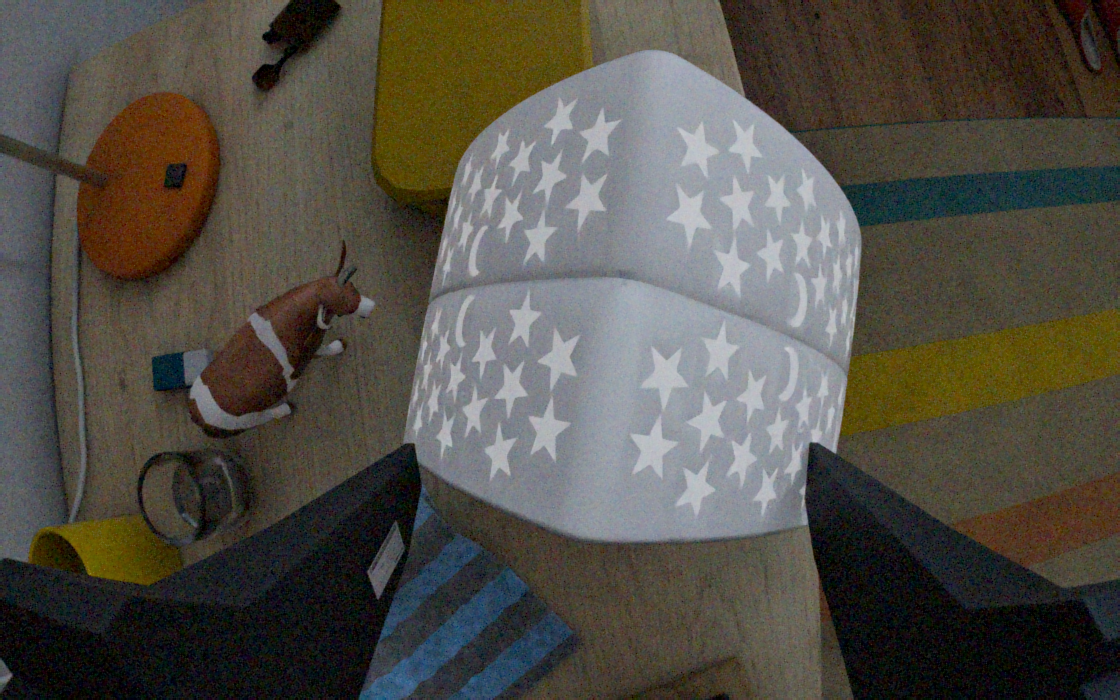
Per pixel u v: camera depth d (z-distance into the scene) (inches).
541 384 3.68
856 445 38.76
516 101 13.00
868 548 3.59
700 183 3.63
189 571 3.08
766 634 13.83
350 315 15.67
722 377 3.78
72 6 17.96
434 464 4.64
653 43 15.09
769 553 13.97
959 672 2.51
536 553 14.70
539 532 14.72
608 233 3.50
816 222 4.50
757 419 4.04
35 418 16.26
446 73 13.26
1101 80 37.17
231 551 3.33
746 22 41.63
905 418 38.38
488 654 14.55
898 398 38.54
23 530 14.80
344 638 3.74
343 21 16.33
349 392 15.55
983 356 37.79
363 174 15.88
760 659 13.80
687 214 3.57
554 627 14.39
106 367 16.76
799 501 4.69
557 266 3.77
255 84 16.14
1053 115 37.86
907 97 39.71
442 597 14.77
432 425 4.84
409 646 14.81
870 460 38.55
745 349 3.91
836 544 4.04
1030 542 36.25
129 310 16.73
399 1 13.56
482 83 13.13
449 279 5.19
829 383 4.98
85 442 16.55
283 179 16.21
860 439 38.74
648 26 15.14
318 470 15.55
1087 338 36.48
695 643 14.05
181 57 17.14
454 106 13.17
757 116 3.93
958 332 38.17
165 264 16.24
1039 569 35.94
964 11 39.31
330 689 3.54
